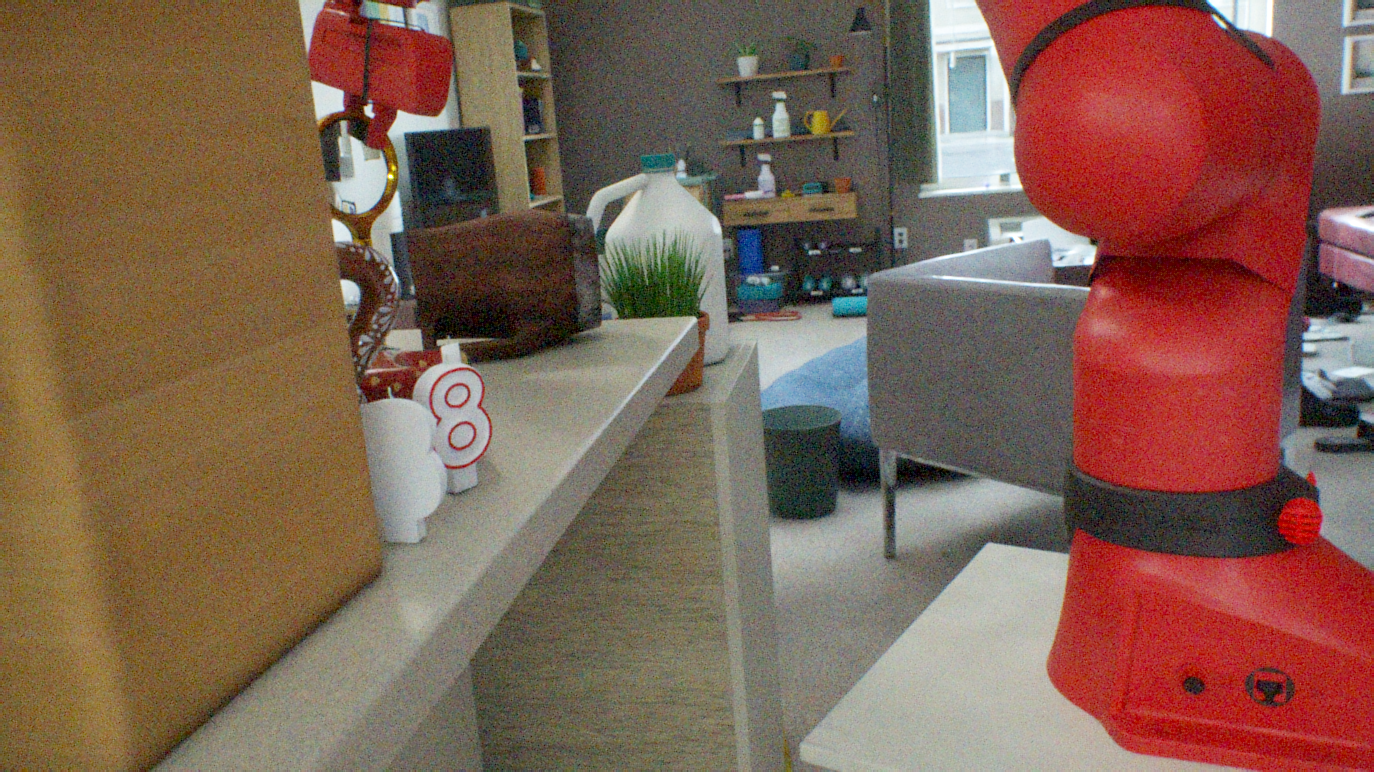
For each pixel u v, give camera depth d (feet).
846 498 10.721
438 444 2.126
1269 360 1.991
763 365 16.565
